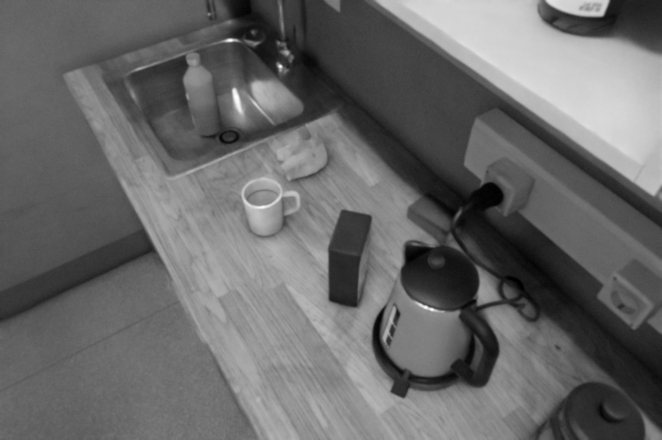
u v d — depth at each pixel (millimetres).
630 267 777
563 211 874
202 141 1587
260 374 935
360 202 1194
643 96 453
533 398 901
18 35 1436
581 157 867
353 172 1256
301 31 1528
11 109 1552
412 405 896
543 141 923
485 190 902
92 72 1531
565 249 908
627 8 547
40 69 1524
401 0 563
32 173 1719
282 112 1557
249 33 1638
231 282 1060
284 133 1348
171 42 1628
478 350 959
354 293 981
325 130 1354
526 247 1080
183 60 1594
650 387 911
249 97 1722
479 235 1129
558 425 725
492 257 1092
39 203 1804
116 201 1978
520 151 903
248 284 1056
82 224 1960
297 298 1034
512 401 898
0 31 1406
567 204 860
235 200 1202
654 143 415
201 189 1226
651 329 894
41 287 2046
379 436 864
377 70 1275
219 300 1033
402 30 1128
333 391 913
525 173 904
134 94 1565
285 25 1439
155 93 1608
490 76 494
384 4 585
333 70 1463
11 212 1768
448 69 1055
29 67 1504
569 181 856
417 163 1273
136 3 1553
